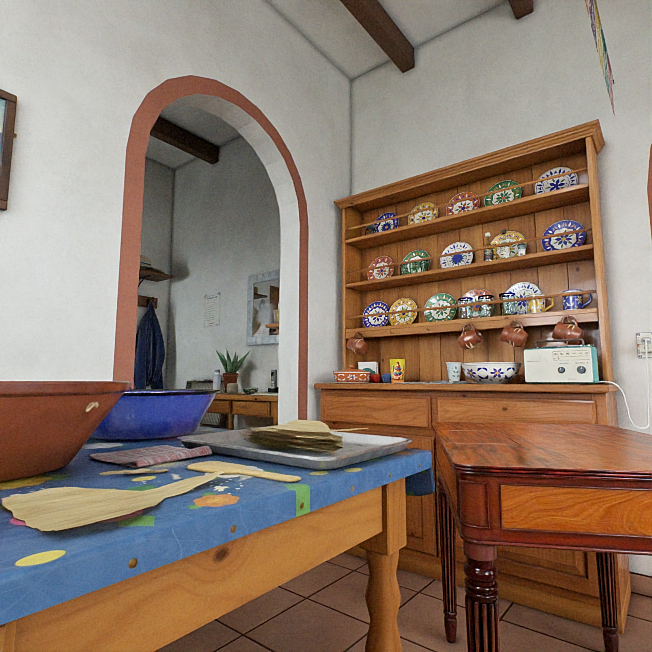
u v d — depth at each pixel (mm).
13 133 1403
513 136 2352
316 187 2684
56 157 1518
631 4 2069
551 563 1681
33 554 341
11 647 332
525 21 2370
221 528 449
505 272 2291
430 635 1548
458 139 2545
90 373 1556
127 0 1773
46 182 1487
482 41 2511
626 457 886
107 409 688
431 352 2502
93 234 1599
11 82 1426
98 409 654
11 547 355
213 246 3885
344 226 2737
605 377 1818
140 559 380
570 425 1516
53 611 368
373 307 2758
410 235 2579
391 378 2310
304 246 2551
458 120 2556
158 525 409
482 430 1363
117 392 674
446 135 2594
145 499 492
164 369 4147
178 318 4112
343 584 1934
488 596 798
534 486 800
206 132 3739
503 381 1929
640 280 1947
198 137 3799
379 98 2921
